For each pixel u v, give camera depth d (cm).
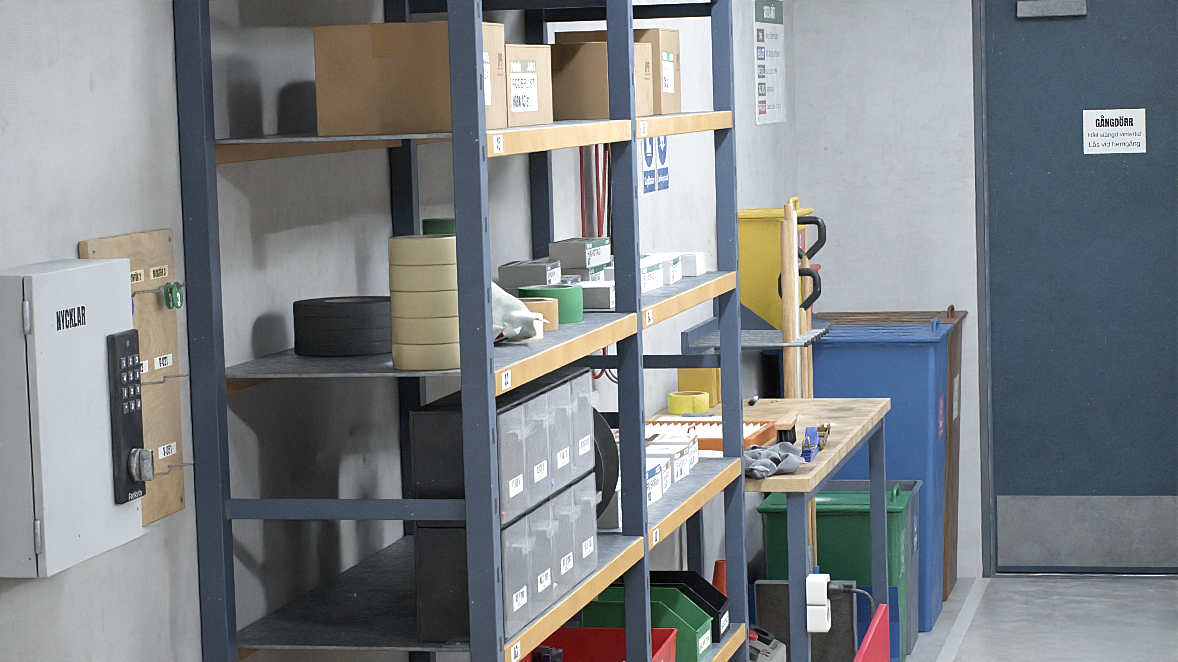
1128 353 958.0
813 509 795.7
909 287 964.8
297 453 445.1
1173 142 947.7
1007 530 973.2
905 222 962.9
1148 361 956.7
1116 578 959.8
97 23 367.7
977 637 866.7
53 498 329.1
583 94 502.4
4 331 325.4
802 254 789.9
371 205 485.1
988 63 959.1
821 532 808.3
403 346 398.1
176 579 393.3
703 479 559.4
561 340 438.2
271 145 426.7
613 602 556.7
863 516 805.1
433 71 396.3
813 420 699.5
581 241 537.1
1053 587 946.7
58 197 354.8
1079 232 957.7
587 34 544.1
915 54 956.5
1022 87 957.3
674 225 752.5
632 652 494.2
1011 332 966.3
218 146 404.1
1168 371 955.5
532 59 446.3
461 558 400.0
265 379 422.9
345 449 469.3
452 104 385.9
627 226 486.9
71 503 334.2
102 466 343.6
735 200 587.5
